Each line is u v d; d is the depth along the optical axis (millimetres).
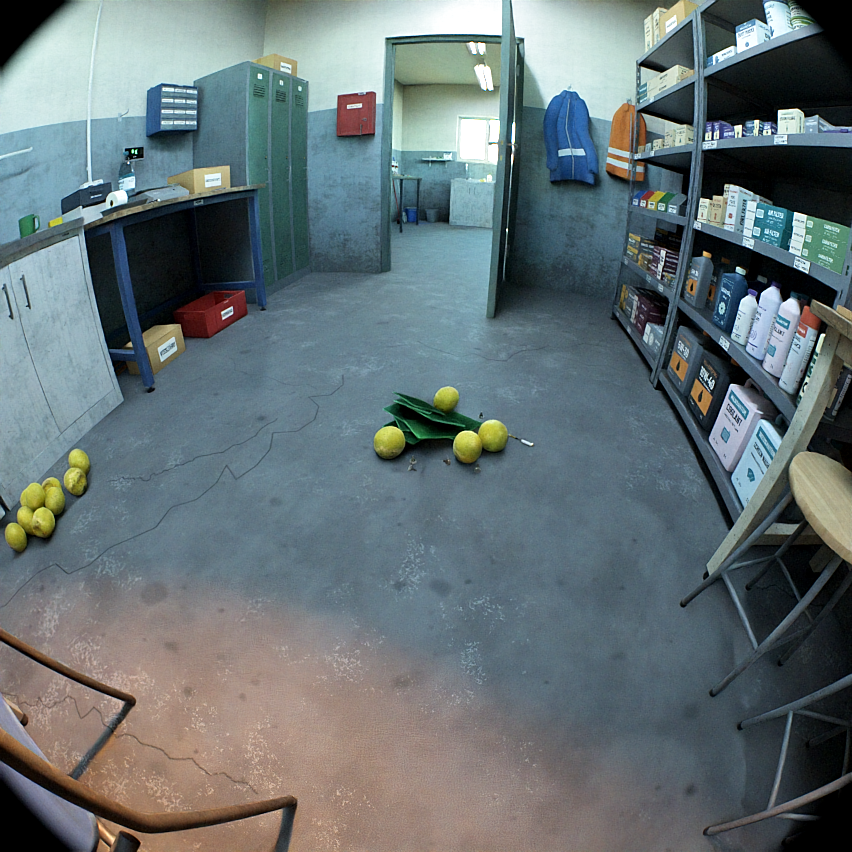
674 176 2045
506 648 721
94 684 409
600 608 788
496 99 5664
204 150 1941
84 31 615
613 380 1726
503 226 2264
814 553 795
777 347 788
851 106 360
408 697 629
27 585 626
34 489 785
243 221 2225
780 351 782
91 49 746
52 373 1024
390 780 482
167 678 574
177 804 350
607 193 2480
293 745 519
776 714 376
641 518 1019
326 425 1360
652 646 687
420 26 1932
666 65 1360
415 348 1910
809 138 433
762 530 560
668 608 764
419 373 1694
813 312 453
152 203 1211
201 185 1751
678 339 1485
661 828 332
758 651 471
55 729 357
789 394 734
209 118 1800
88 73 838
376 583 854
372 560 908
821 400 481
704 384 1235
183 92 1570
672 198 1489
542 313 2470
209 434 1289
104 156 1265
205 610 736
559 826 388
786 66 451
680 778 412
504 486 1135
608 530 988
